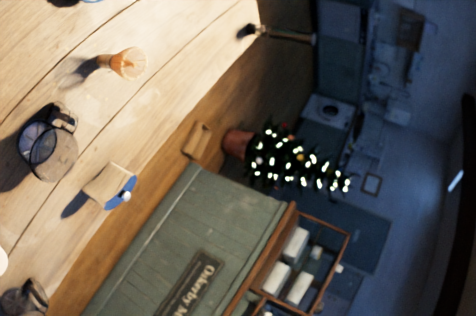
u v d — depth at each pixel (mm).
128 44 523
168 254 1947
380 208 3838
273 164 2432
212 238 1937
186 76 712
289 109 3937
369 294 3220
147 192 2023
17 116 386
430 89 3527
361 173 4244
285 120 3949
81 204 576
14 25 313
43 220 500
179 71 682
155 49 588
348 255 3622
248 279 1691
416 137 4282
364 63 3505
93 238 1712
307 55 3850
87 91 491
